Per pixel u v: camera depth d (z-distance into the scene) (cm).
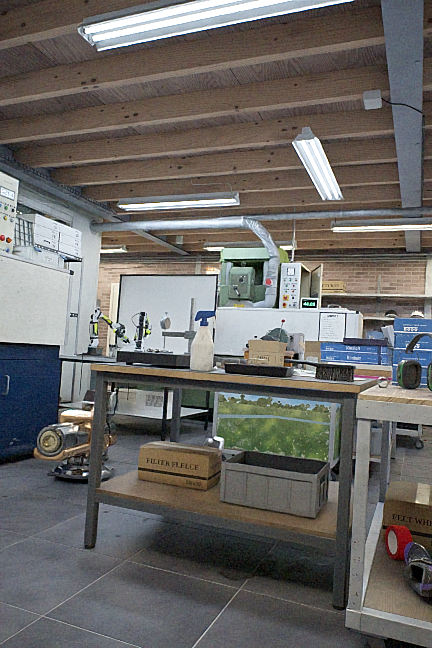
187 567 204.2
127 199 621.6
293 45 301.7
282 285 634.1
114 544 223.1
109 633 153.3
